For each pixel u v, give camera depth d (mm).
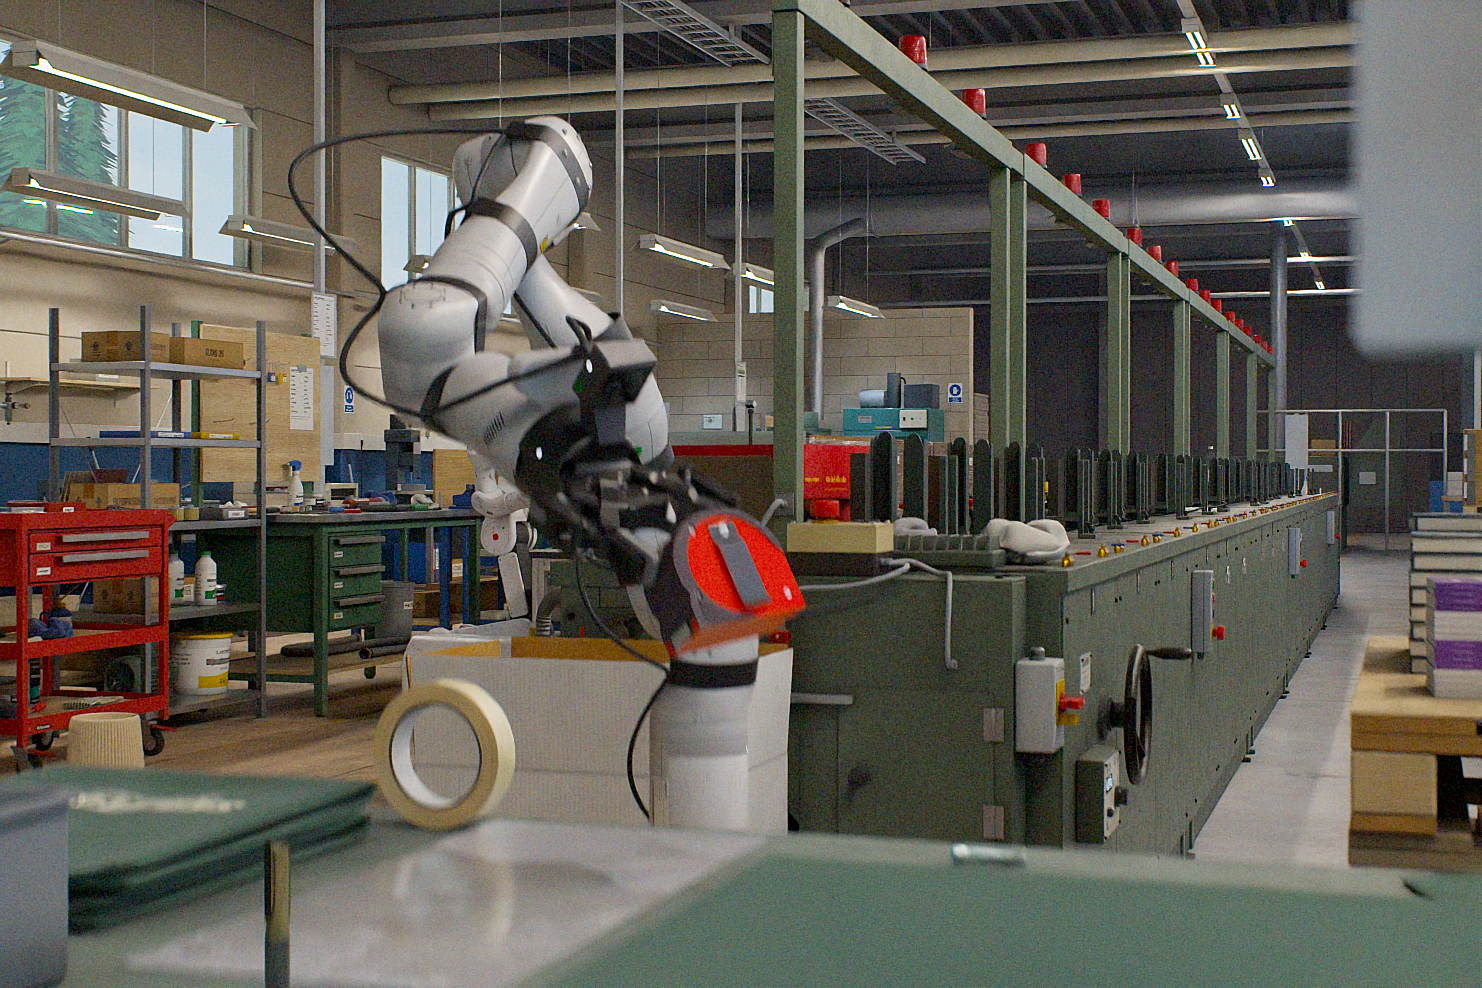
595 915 1216
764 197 24356
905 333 21517
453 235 1608
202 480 9002
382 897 1267
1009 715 3383
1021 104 18570
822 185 24238
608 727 3149
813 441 9038
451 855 1406
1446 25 507
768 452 3996
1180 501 7273
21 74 8218
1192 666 5537
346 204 15488
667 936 1148
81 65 8258
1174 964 1086
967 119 4992
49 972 1047
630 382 1342
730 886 1284
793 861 1369
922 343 21460
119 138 13336
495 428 1396
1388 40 511
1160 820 4848
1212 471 10095
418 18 15262
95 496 8119
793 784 3504
